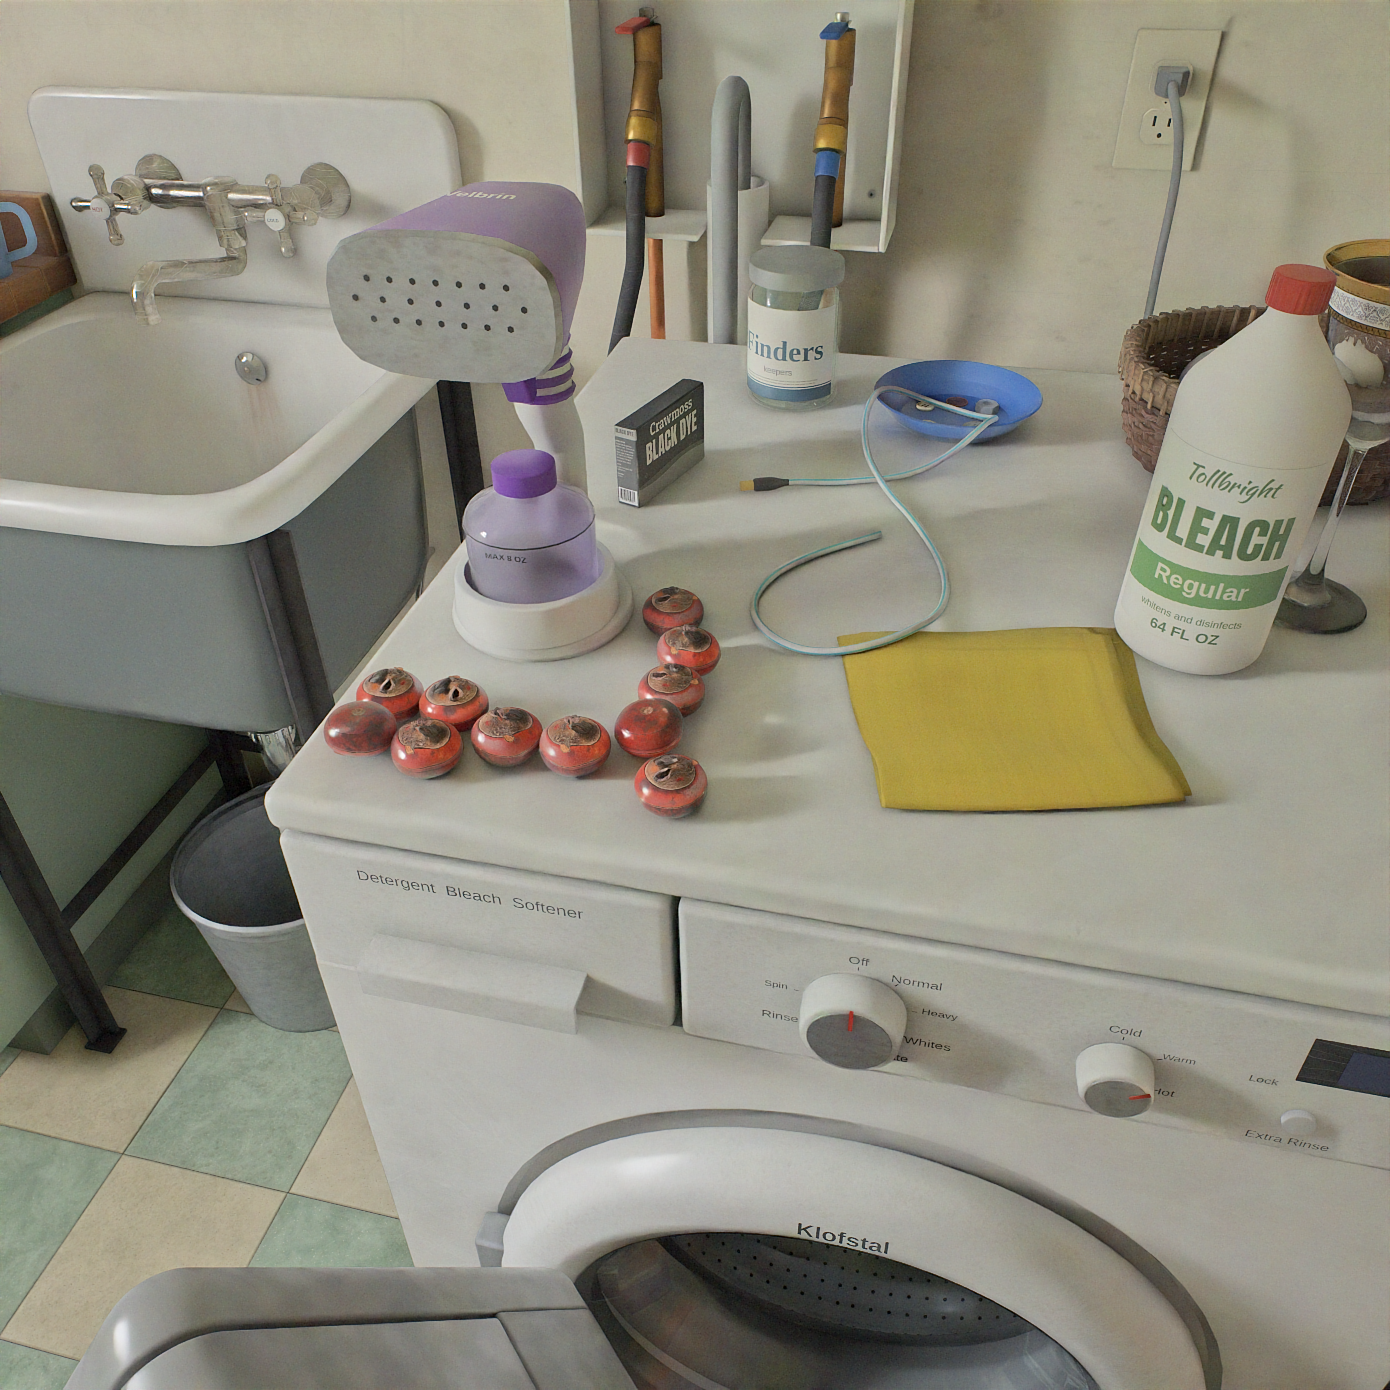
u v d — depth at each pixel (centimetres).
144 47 124.6
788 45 109.6
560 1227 77.4
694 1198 71.3
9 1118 152.3
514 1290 65.0
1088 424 100.4
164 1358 47.7
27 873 143.3
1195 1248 69.7
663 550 84.7
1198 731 67.9
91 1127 151.1
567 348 70.5
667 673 68.5
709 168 117.9
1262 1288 70.5
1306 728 68.0
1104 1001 58.3
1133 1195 68.0
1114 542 84.8
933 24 106.5
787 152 115.2
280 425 138.3
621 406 104.5
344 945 70.6
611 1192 74.3
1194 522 66.4
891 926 58.8
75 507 98.9
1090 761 63.9
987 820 62.3
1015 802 62.3
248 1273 53.3
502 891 64.1
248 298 136.6
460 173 123.7
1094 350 120.4
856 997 60.2
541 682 72.3
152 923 177.8
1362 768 65.2
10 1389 126.4
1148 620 71.3
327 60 121.0
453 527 152.6
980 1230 67.9
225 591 105.5
